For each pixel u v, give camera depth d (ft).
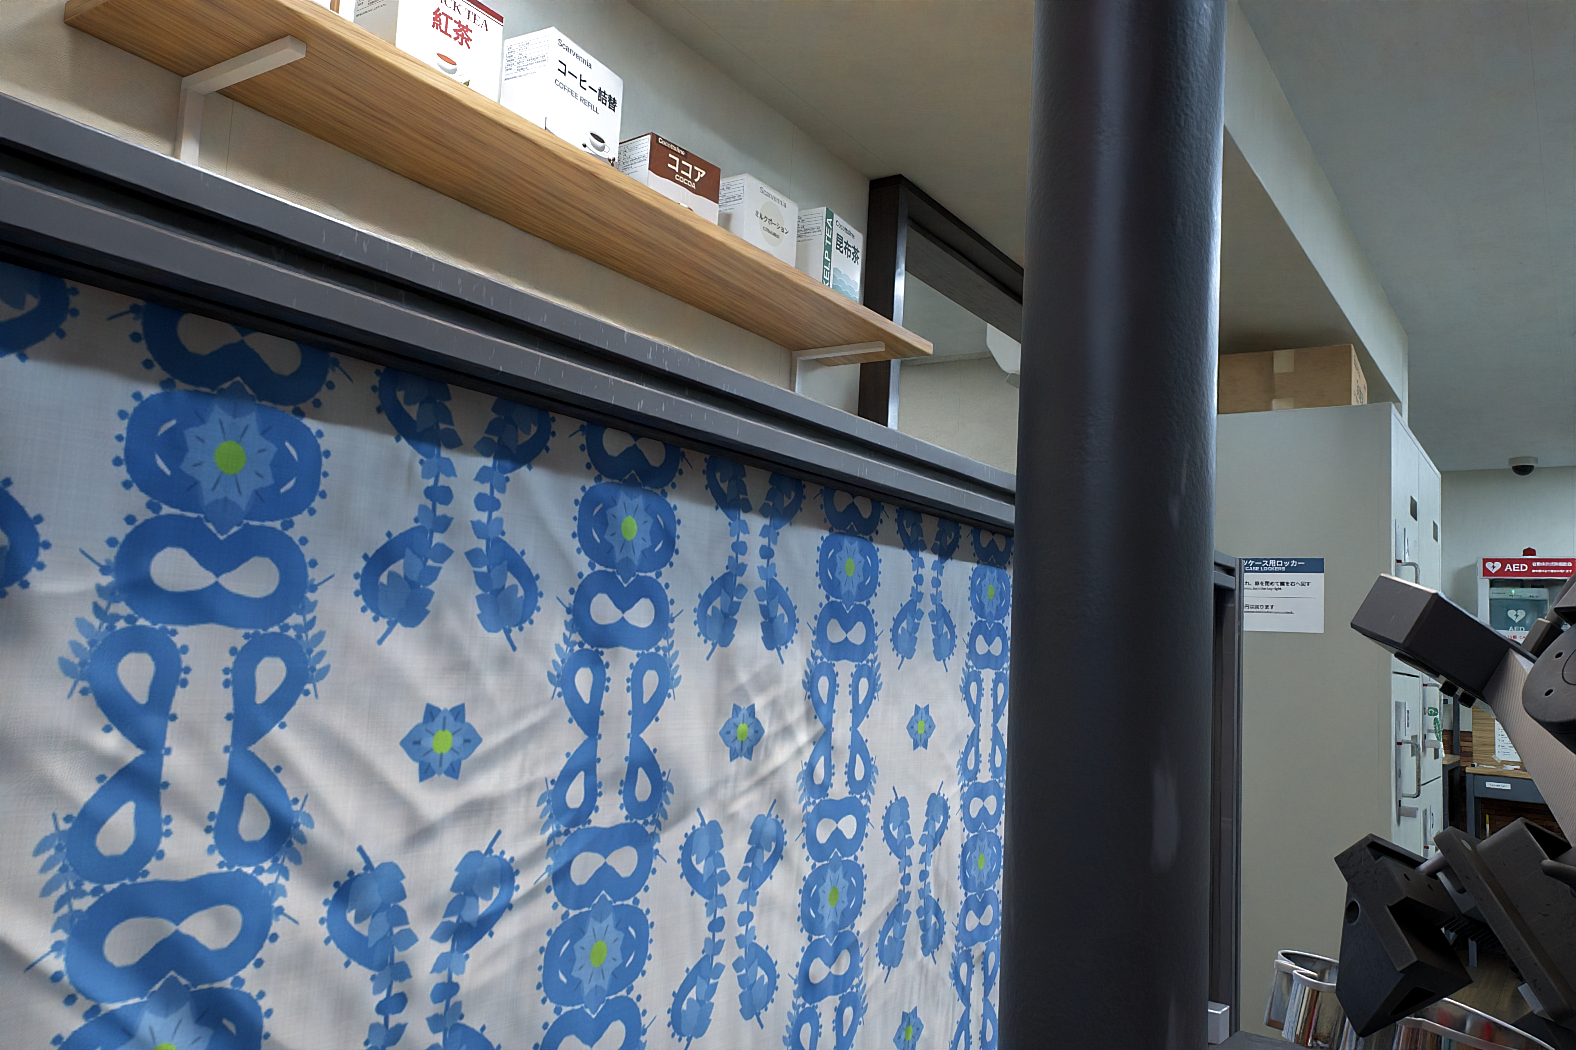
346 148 3.996
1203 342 0.346
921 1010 2.860
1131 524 0.334
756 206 5.255
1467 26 6.451
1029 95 5.866
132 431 1.377
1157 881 0.324
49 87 3.268
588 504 1.971
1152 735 0.328
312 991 1.552
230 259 1.341
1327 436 8.902
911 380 14.798
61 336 1.319
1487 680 1.578
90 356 1.342
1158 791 0.326
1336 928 8.486
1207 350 0.347
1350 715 8.593
